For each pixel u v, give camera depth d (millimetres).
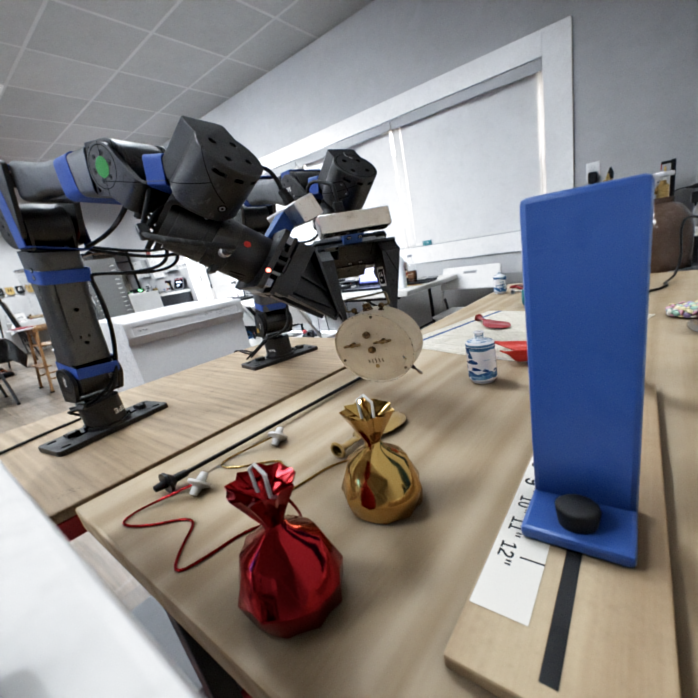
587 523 221
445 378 575
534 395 246
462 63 2469
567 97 2200
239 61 3141
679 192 2078
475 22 2348
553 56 2171
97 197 392
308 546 218
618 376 213
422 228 3087
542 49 2189
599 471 239
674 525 247
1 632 56
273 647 210
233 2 2447
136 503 374
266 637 217
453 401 489
